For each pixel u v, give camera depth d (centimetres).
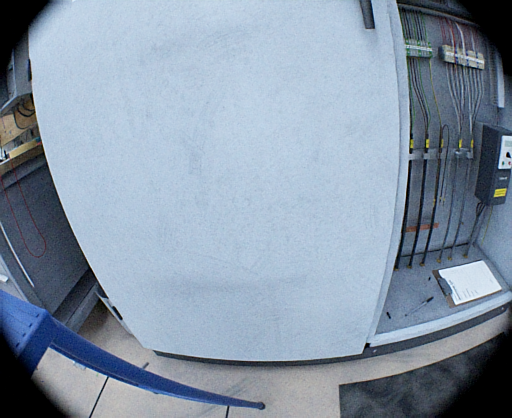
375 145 40.1
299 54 35.2
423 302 76.3
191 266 56.2
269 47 35.2
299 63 35.8
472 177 76.9
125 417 58.3
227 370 80.4
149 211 50.9
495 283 67.8
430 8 52.9
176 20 33.8
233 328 65.3
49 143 46.2
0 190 53.6
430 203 87.3
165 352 84.5
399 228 49.2
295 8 31.6
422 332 65.6
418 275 89.9
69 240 93.8
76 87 39.9
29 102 86.4
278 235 50.0
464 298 69.7
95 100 41.1
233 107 40.2
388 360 70.6
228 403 41.0
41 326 11.9
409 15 55.4
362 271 52.2
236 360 79.9
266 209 47.8
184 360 85.4
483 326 63.8
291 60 35.8
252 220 49.1
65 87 39.9
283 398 67.0
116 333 97.9
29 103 86.7
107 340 93.4
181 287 60.0
